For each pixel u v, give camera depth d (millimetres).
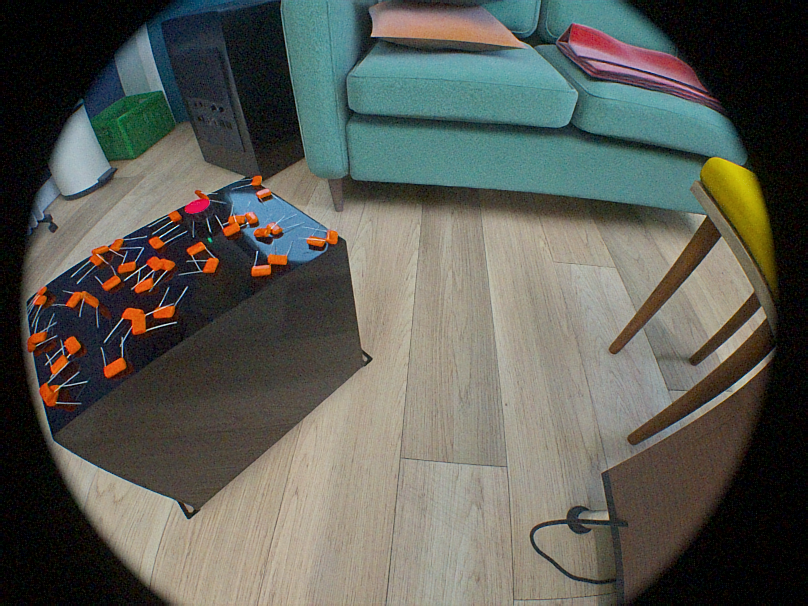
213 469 475
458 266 892
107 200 1127
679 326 765
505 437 597
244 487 533
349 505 521
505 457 573
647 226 1038
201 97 983
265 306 385
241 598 424
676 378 670
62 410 264
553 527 497
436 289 836
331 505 520
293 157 1235
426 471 559
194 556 457
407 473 556
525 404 639
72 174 1076
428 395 650
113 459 319
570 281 861
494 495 533
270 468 556
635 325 632
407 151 832
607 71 670
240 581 440
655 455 310
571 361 702
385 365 692
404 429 606
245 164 1147
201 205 438
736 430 213
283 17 611
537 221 1033
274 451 575
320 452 576
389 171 879
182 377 343
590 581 435
